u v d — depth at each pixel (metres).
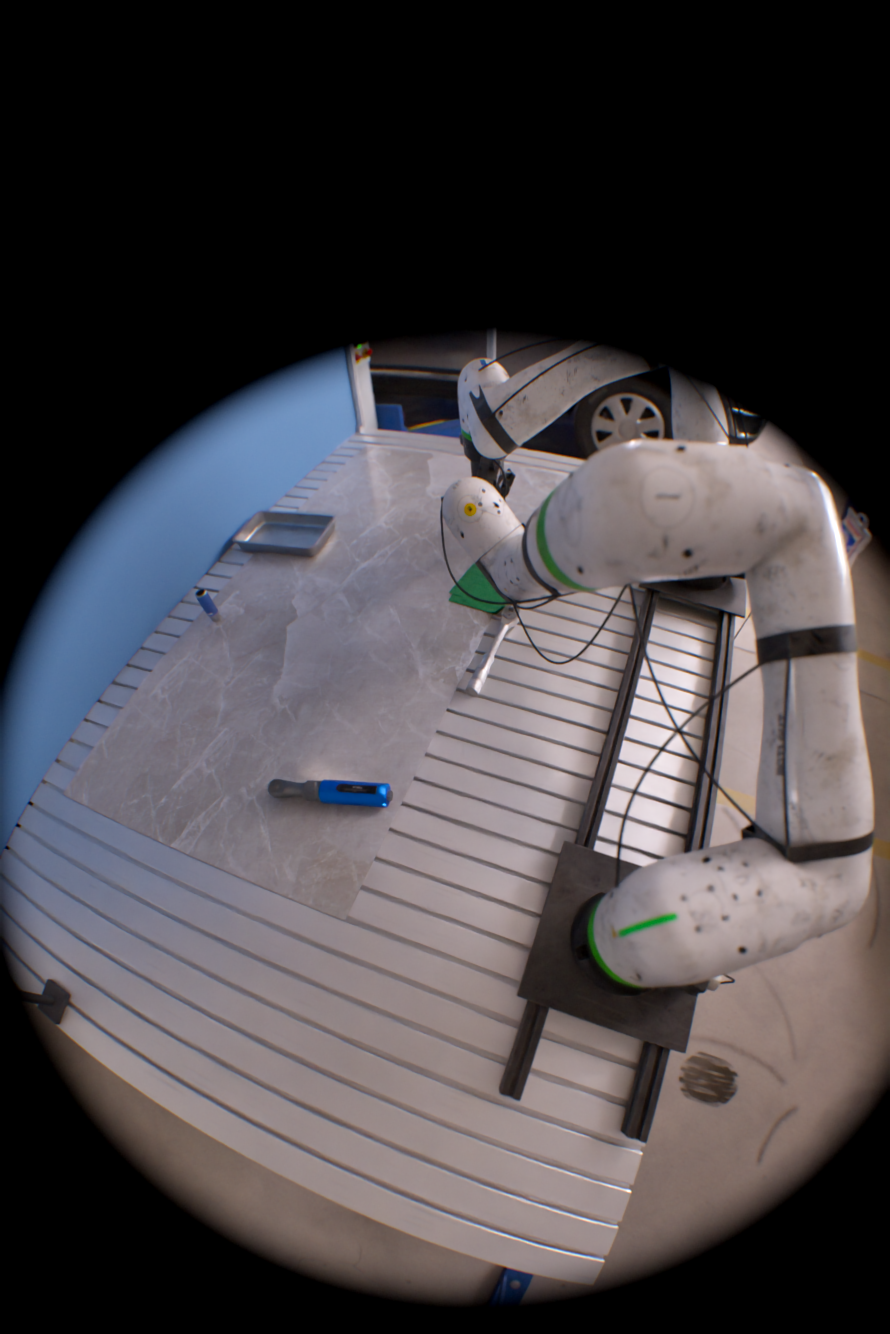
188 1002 0.630
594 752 0.796
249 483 1.021
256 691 0.854
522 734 0.824
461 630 0.915
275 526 1.082
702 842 0.694
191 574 0.977
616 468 0.306
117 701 0.855
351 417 1.262
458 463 1.208
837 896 0.405
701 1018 1.300
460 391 0.683
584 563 0.382
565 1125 0.568
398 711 0.830
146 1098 1.189
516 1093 0.550
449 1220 0.510
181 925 0.667
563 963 0.612
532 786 0.768
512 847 0.720
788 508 0.330
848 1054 1.231
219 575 1.016
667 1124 1.180
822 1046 1.249
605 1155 0.541
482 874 0.702
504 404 0.608
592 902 0.616
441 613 0.936
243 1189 1.098
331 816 0.743
